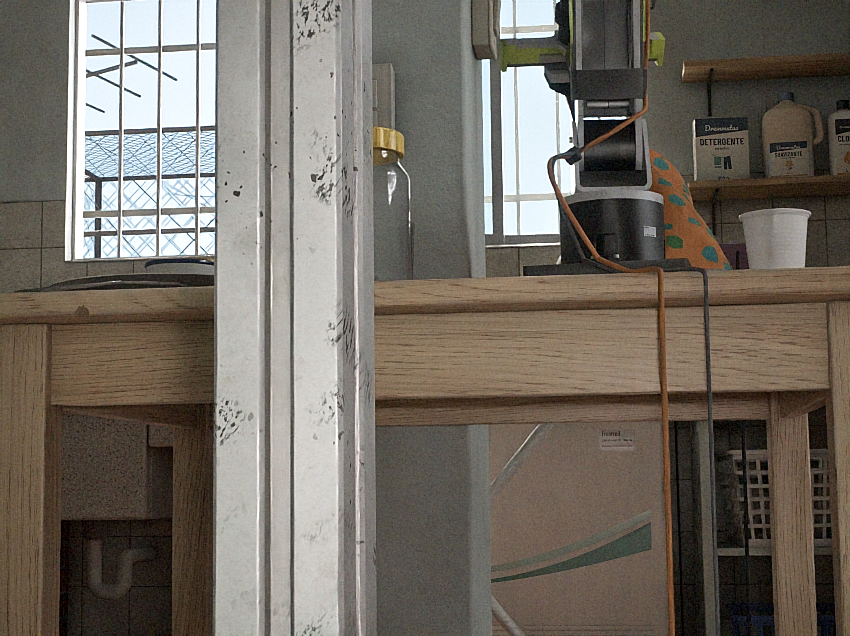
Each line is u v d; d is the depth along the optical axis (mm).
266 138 441
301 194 434
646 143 1317
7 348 1239
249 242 436
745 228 1438
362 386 449
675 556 4208
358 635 439
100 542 4186
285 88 446
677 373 1174
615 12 1355
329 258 429
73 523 4459
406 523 1792
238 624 423
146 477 3836
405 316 1209
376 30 1871
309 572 420
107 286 1283
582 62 1353
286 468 432
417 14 1866
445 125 1844
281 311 438
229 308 435
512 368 1192
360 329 451
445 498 1789
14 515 1221
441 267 1824
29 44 4667
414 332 1206
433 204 1835
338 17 438
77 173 4656
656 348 1178
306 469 424
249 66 442
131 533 4431
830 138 4167
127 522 4437
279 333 438
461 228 1826
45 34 4664
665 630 3720
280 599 428
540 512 3796
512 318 1197
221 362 433
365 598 441
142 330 1238
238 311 434
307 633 418
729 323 1173
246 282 434
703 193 4207
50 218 4585
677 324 1178
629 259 1273
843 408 1141
